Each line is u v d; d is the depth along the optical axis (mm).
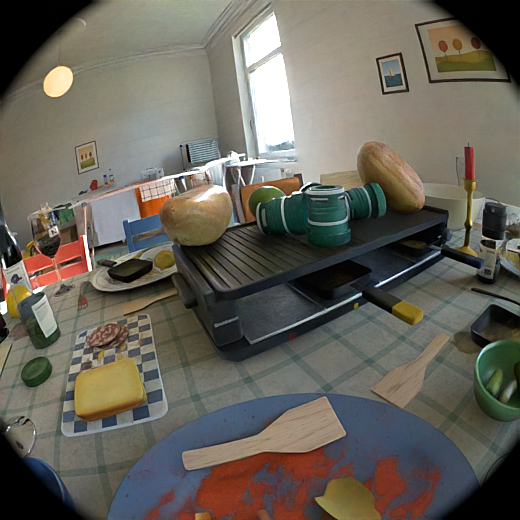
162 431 222
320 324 328
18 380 269
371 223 424
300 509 136
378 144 431
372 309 372
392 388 233
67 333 396
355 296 346
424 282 412
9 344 359
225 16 2836
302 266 293
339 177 1374
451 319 310
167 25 2792
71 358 331
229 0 2419
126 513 119
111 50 2979
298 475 165
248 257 353
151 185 2071
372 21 1323
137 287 495
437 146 1392
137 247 950
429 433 158
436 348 266
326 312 328
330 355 302
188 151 4124
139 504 132
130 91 3749
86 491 141
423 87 1287
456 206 507
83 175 3846
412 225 393
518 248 409
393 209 455
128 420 228
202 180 2304
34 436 181
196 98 4329
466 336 272
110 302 495
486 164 1114
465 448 145
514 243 441
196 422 209
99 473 165
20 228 3462
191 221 353
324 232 342
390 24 1217
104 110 3654
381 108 1674
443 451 139
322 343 325
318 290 343
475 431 155
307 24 1881
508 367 183
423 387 226
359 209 420
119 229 2045
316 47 1944
